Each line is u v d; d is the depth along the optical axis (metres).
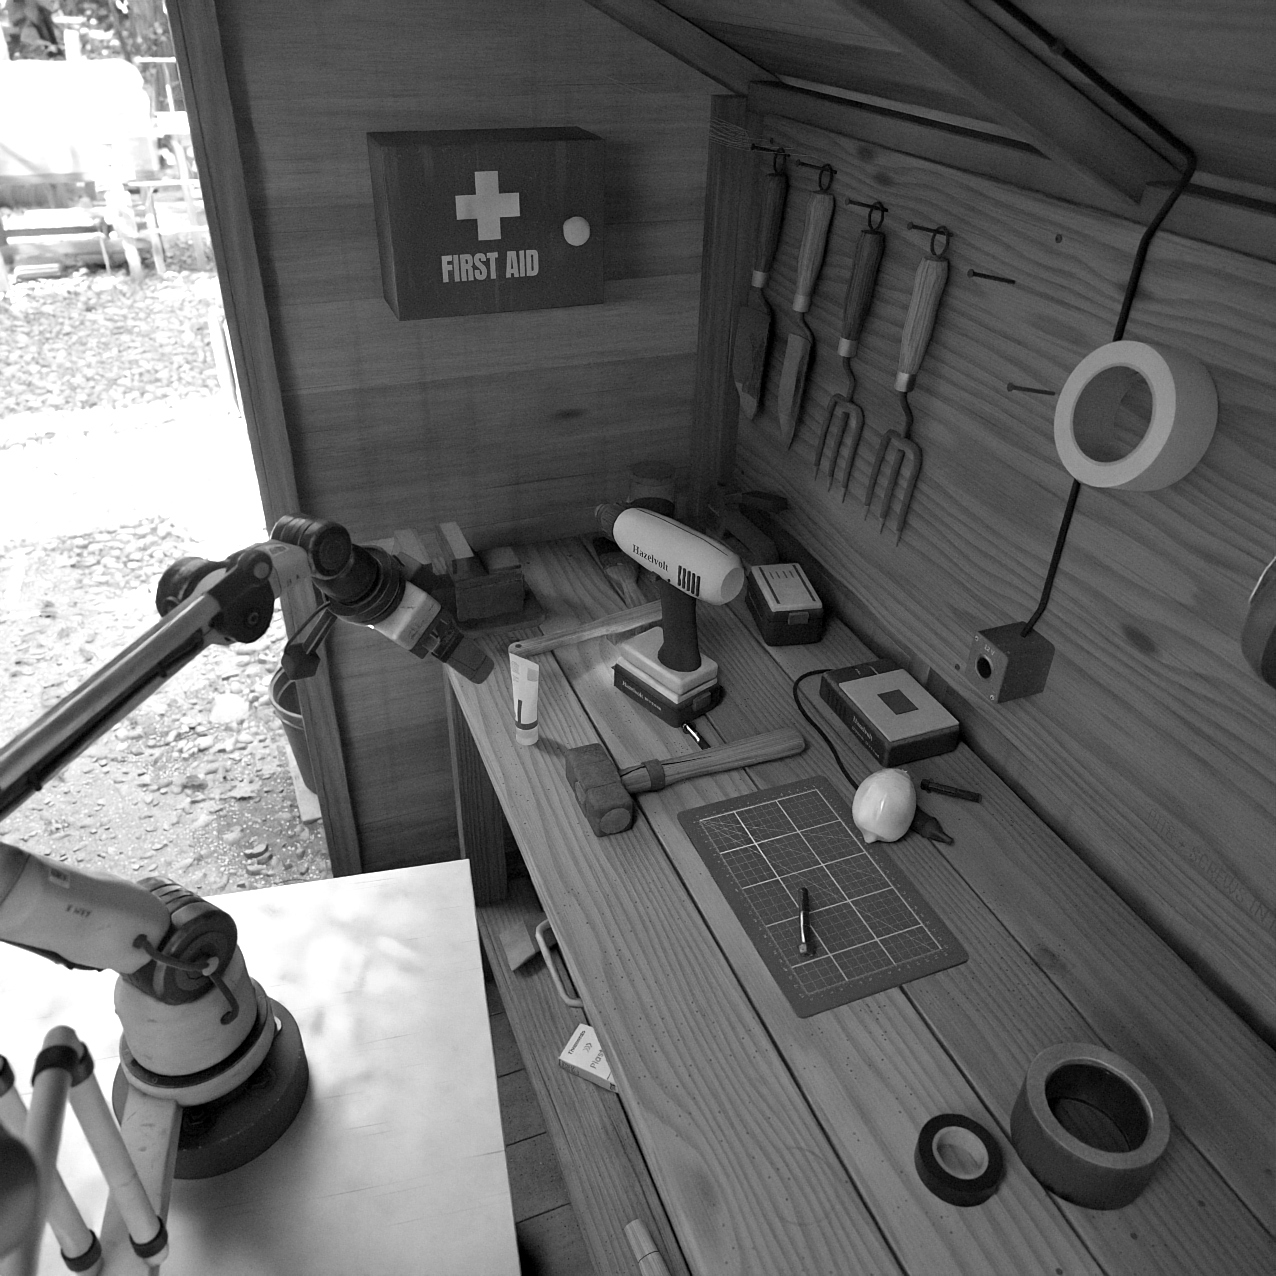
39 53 8.861
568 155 1.266
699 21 1.310
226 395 4.151
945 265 1.066
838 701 1.234
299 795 2.379
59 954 0.739
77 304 5.489
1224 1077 0.865
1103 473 0.840
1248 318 0.776
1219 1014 0.916
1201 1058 0.879
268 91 1.239
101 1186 0.876
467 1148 0.912
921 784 1.143
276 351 1.395
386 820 1.894
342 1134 0.919
